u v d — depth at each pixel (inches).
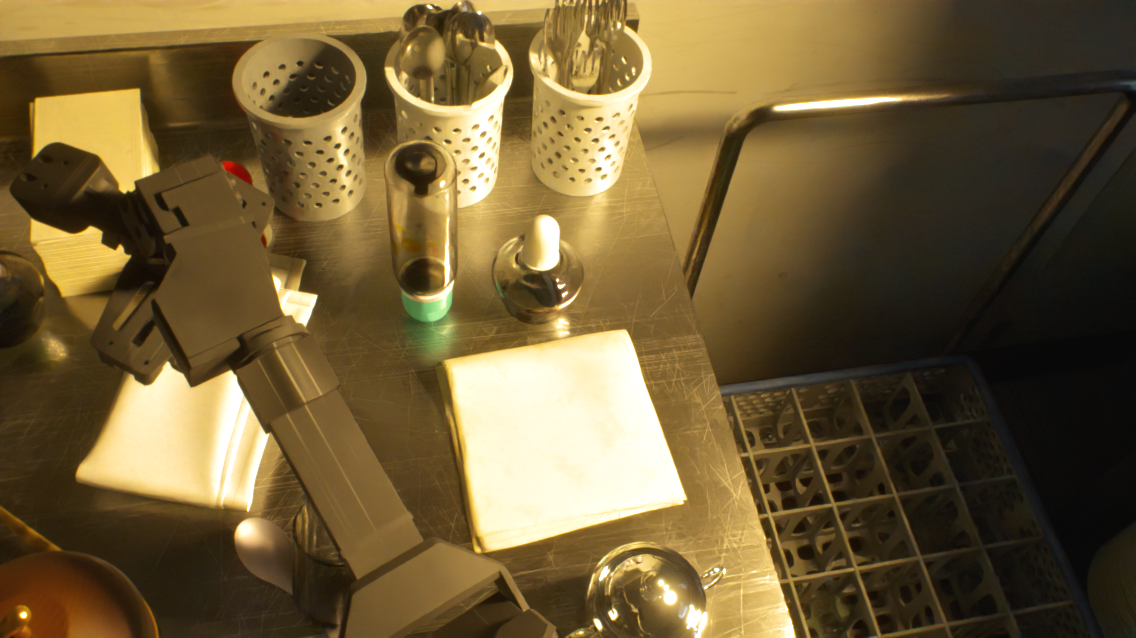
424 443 35.10
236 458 33.09
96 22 38.61
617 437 35.70
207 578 31.99
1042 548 58.56
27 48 37.47
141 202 22.69
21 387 34.76
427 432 35.33
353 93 35.69
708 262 60.16
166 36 38.44
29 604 23.26
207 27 39.77
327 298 37.78
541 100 38.16
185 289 22.07
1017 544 57.86
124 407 32.60
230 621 31.37
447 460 34.85
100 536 32.36
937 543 61.72
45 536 32.19
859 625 70.36
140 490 32.07
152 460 32.31
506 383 35.99
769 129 51.35
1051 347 78.24
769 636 32.73
